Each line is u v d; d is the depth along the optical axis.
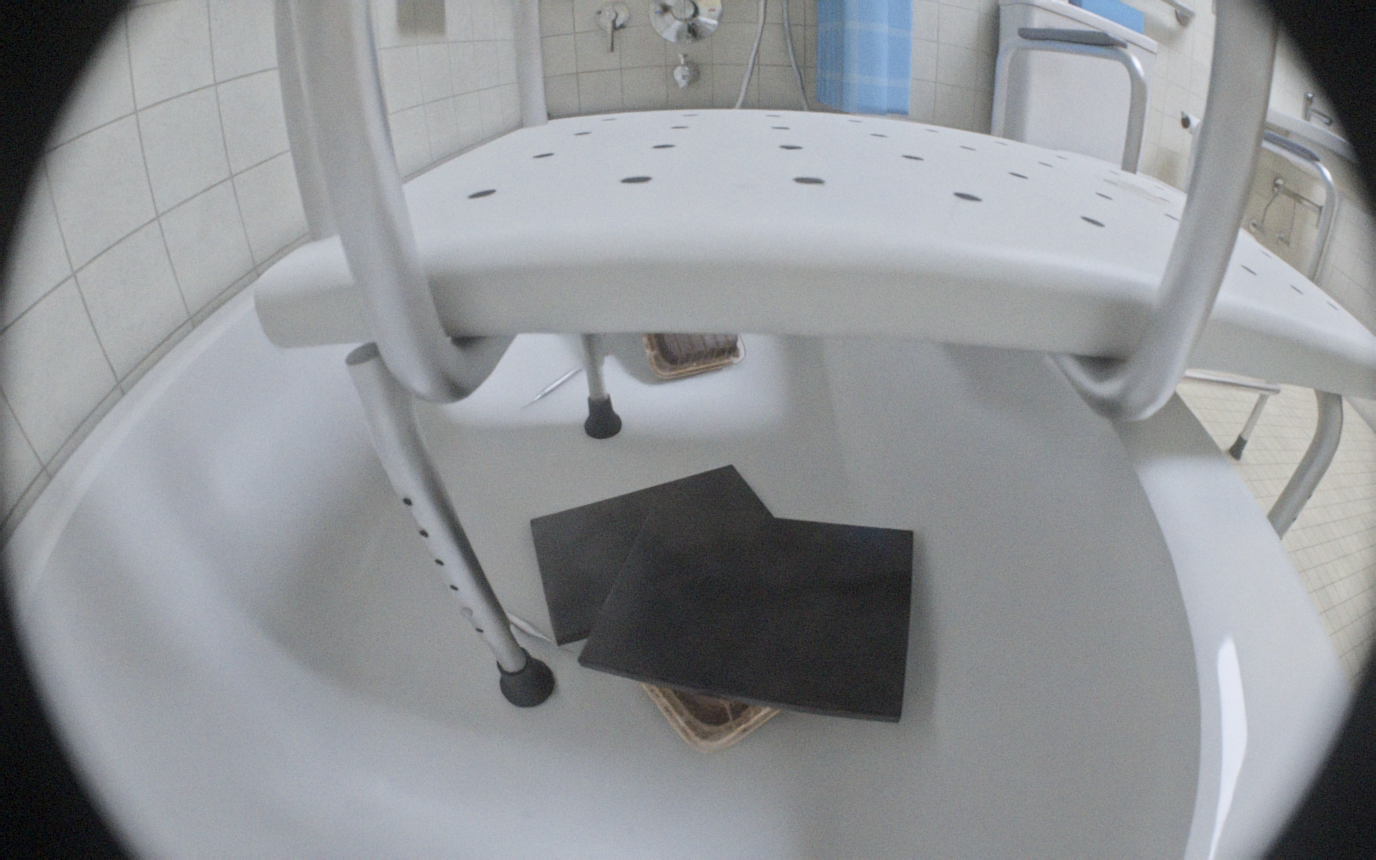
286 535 0.400
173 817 0.120
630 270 0.162
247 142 0.366
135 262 0.259
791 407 0.707
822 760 0.351
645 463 0.633
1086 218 0.196
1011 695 0.235
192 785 0.163
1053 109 0.879
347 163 0.107
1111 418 0.163
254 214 0.407
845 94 0.863
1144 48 0.706
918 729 0.317
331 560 0.450
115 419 0.233
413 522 0.269
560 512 0.562
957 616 0.339
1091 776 0.134
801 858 0.275
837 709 0.314
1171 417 0.203
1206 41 0.715
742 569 0.423
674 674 0.353
